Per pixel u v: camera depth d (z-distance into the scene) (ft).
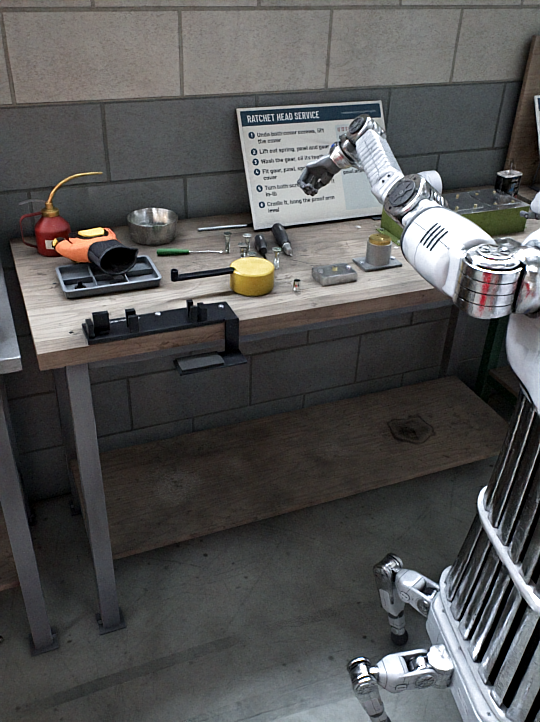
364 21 6.113
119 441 7.430
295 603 6.433
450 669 4.966
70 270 5.321
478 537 4.756
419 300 5.373
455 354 8.283
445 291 3.791
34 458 7.127
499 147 7.368
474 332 8.671
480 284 3.516
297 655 5.982
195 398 7.526
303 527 7.237
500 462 4.358
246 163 6.083
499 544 4.352
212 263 5.594
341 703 5.631
